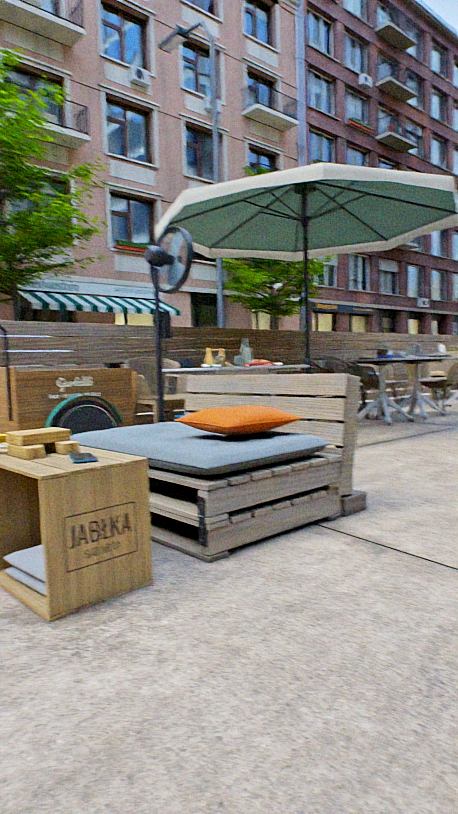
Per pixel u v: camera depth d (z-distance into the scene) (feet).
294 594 5.344
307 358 17.565
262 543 6.904
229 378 9.877
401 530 7.256
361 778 2.955
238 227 19.661
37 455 5.764
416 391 21.699
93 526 5.196
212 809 2.780
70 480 5.013
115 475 5.350
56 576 4.945
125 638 4.575
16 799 2.885
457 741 3.218
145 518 5.620
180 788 2.925
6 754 3.228
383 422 20.169
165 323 12.473
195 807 2.796
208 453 6.508
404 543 6.735
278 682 3.872
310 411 8.381
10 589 5.592
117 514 5.381
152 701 3.697
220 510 6.349
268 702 3.647
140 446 7.376
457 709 3.512
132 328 17.163
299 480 7.294
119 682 3.934
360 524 7.581
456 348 32.234
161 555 6.578
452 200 15.816
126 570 5.476
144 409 17.568
